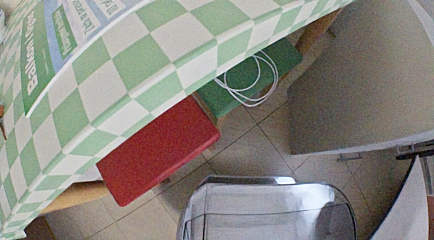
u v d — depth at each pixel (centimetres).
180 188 78.2
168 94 12.0
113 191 35.3
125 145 37.9
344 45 40.6
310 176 79.7
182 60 9.6
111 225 72.1
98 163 36.6
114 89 9.2
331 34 101.5
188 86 13.0
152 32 10.1
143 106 11.1
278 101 88.5
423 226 44.7
